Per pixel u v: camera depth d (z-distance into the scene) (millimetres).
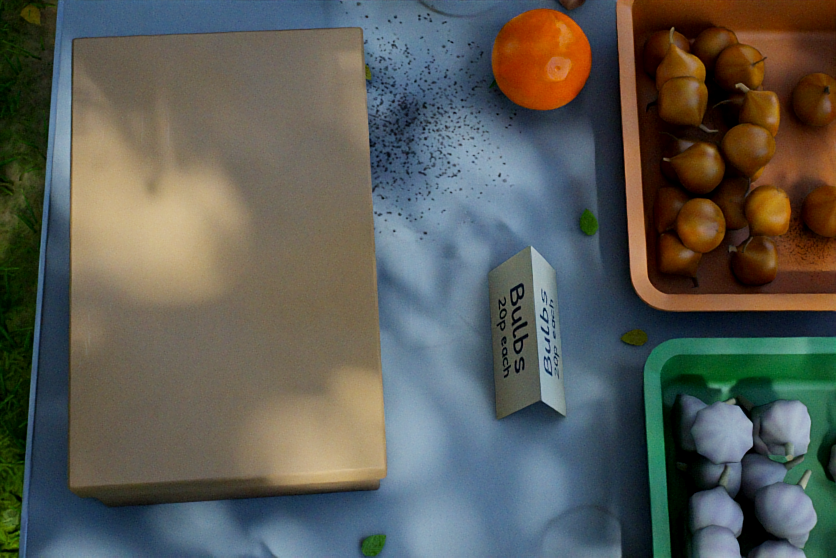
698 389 1083
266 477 937
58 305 1078
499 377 1073
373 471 943
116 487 929
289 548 1035
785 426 1020
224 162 997
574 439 1072
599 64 1164
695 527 997
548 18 1094
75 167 990
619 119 1151
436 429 1067
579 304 1103
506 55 1094
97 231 977
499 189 1127
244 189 992
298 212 990
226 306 967
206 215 985
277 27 1156
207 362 955
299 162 1001
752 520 1057
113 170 991
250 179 995
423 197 1121
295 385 954
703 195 1130
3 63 1881
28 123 1859
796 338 1047
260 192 993
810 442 1077
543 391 1020
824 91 1120
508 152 1136
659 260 1093
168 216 983
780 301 1055
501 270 1084
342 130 1010
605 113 1151
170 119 1004
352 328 968
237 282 973
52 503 1035
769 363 1057
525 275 1047
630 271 1056
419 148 1133
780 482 997
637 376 1089
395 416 1068
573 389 1083
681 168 1078
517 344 1050
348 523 1043
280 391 952
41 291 1079
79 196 984
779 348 1044
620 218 1126
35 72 1880
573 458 1067
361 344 965
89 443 935
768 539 1031
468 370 1082
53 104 1124
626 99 1095
